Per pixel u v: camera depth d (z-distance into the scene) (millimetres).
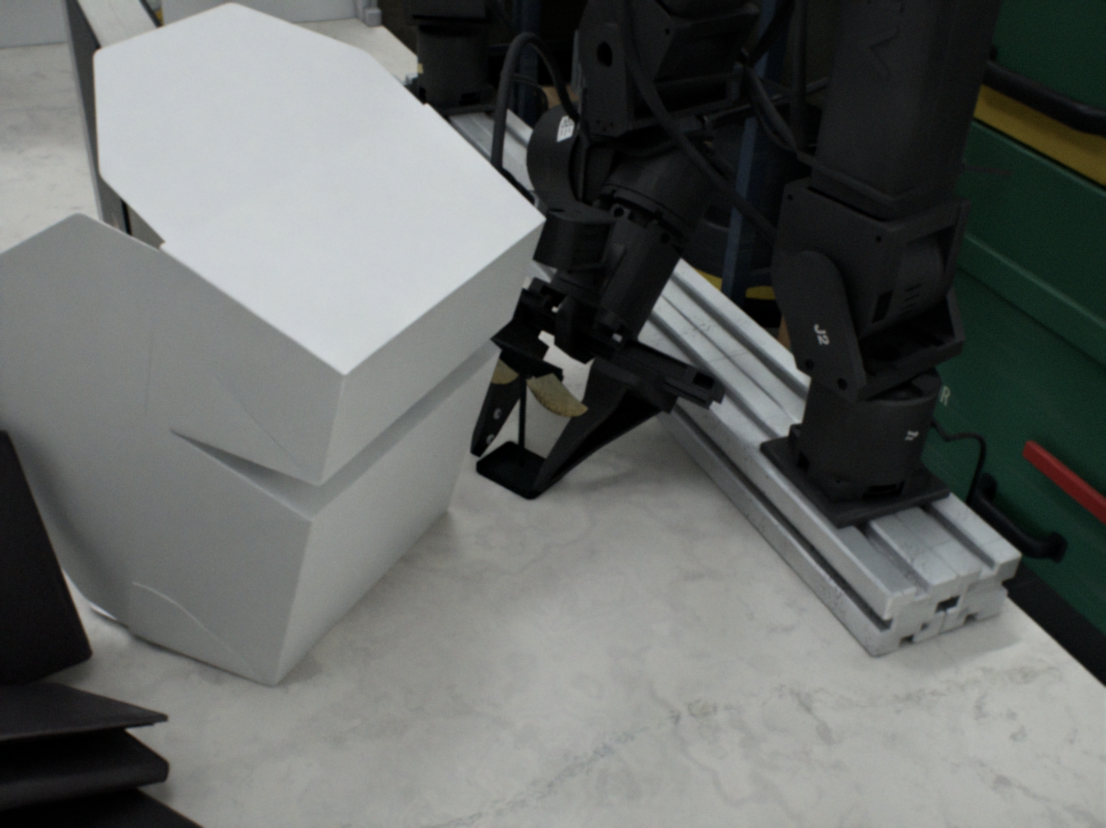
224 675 520
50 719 423
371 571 556
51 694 467
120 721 437
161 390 433
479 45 981
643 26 574
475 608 563
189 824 441
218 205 416
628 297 618
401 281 436
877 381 529
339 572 510
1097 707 528
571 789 479
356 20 1350
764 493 606
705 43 593
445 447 555
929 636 558
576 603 569
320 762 484
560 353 761
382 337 413
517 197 503
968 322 1536
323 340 399
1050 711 525
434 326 448
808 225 527
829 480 568
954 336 560
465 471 652
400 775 480
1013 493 1516
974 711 523
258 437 427
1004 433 1511
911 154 485
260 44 477
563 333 624
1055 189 1357
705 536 616
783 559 603
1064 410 1407
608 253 614
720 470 643
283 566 466
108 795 448
